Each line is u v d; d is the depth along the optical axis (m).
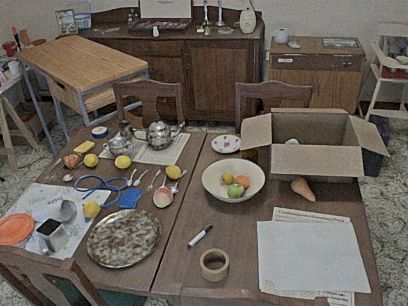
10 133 3.130
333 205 1.393
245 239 1.277
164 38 2.805
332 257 1.183
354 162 1.344
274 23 3.067
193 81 3.006
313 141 1.708
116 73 2.069
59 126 3.565
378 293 1.066
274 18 3.042
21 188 2.781
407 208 2.365
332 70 2.720
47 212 1.357
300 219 1.334
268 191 1.481
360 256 1.186
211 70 2.915
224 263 1.196
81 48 2.492
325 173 1.336
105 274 1.188
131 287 1.142
